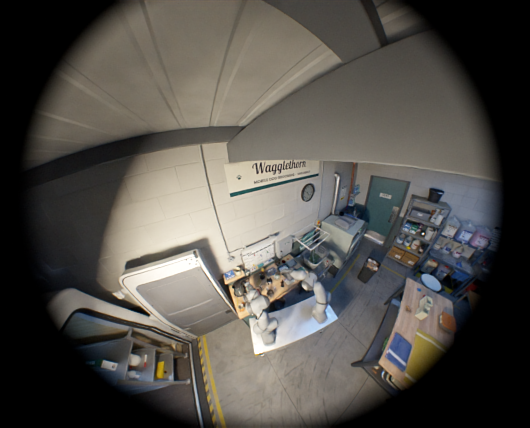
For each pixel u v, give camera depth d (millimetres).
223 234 1169
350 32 58
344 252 1724
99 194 501
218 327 1261
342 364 650
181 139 646
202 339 1105
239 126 818
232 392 504
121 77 127
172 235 893
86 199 444
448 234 888
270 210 1411
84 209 441
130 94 191
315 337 1073
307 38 136
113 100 179
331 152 192
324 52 170
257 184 1203
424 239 1267
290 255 1898
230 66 221
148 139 536
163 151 706
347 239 1644
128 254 693
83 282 432
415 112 67
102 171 488
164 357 619
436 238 1080
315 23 58
